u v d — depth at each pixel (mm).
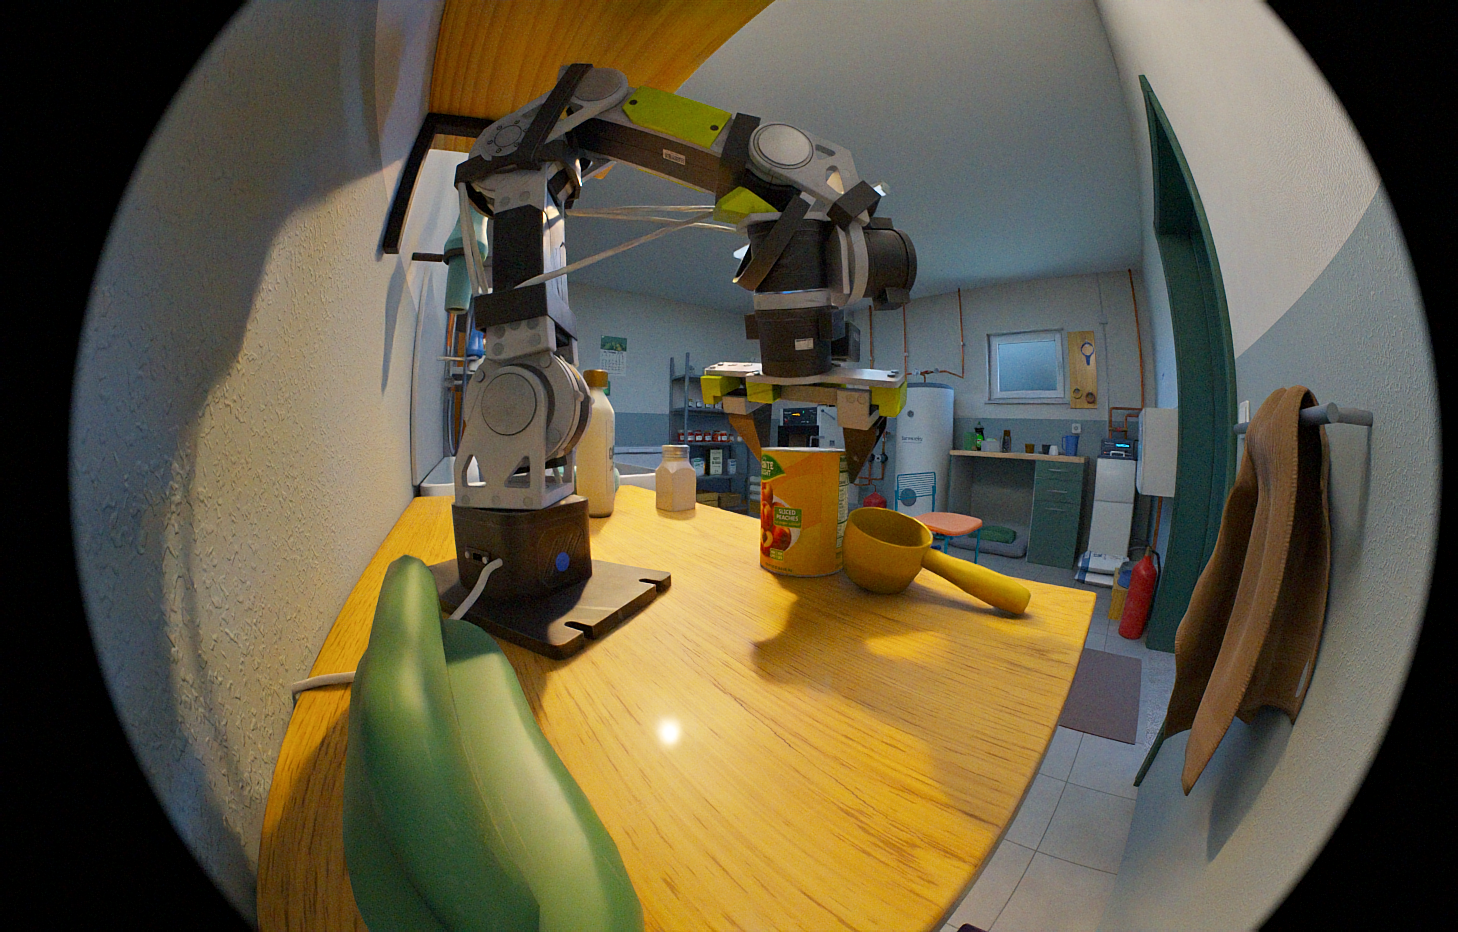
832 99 1387
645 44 238
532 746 75
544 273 220
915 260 265
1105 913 251
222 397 59
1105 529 2354
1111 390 2649
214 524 53
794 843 83
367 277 233
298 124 53
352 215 160
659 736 130
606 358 4040
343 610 167
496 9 149
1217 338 992
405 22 86
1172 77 281
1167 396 1650
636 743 125
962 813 85
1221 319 524
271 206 62
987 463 3630
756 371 305
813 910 59
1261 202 192
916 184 2021
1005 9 648
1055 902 359
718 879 70
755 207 235
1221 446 1027
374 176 176
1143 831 370
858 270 256
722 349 4991
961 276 3351
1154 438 1415
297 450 133
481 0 132
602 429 513
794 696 160
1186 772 210
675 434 4648
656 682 167
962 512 3636
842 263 258
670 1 189
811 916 57
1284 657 159
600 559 345
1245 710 189
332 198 120
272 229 69
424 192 383
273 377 100
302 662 102
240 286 58
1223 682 222
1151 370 2338
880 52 1050
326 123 75
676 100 220
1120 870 343
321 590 149
